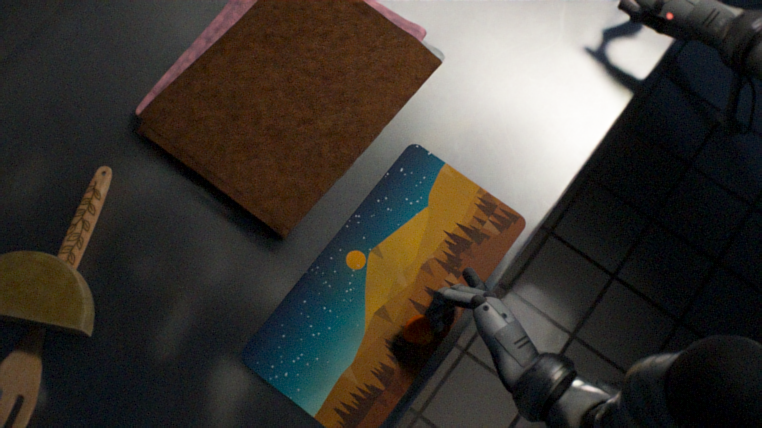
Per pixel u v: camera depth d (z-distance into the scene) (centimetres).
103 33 105.1
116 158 99.9
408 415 178.8
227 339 93.6
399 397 91.9
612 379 182.8
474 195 99.7
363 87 100.6
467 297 86.8
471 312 95.6
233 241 97.2
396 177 100.1
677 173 198.7
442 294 88.7
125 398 91.2
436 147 101.9
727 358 57.9
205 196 98.8
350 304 95.0
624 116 203.0
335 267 96.3
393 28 103.8
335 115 99.7
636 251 192.2
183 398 91.4
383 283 95.9
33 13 103.1
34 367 91.1
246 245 97.1
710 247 193.2
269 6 104.3
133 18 106.0
